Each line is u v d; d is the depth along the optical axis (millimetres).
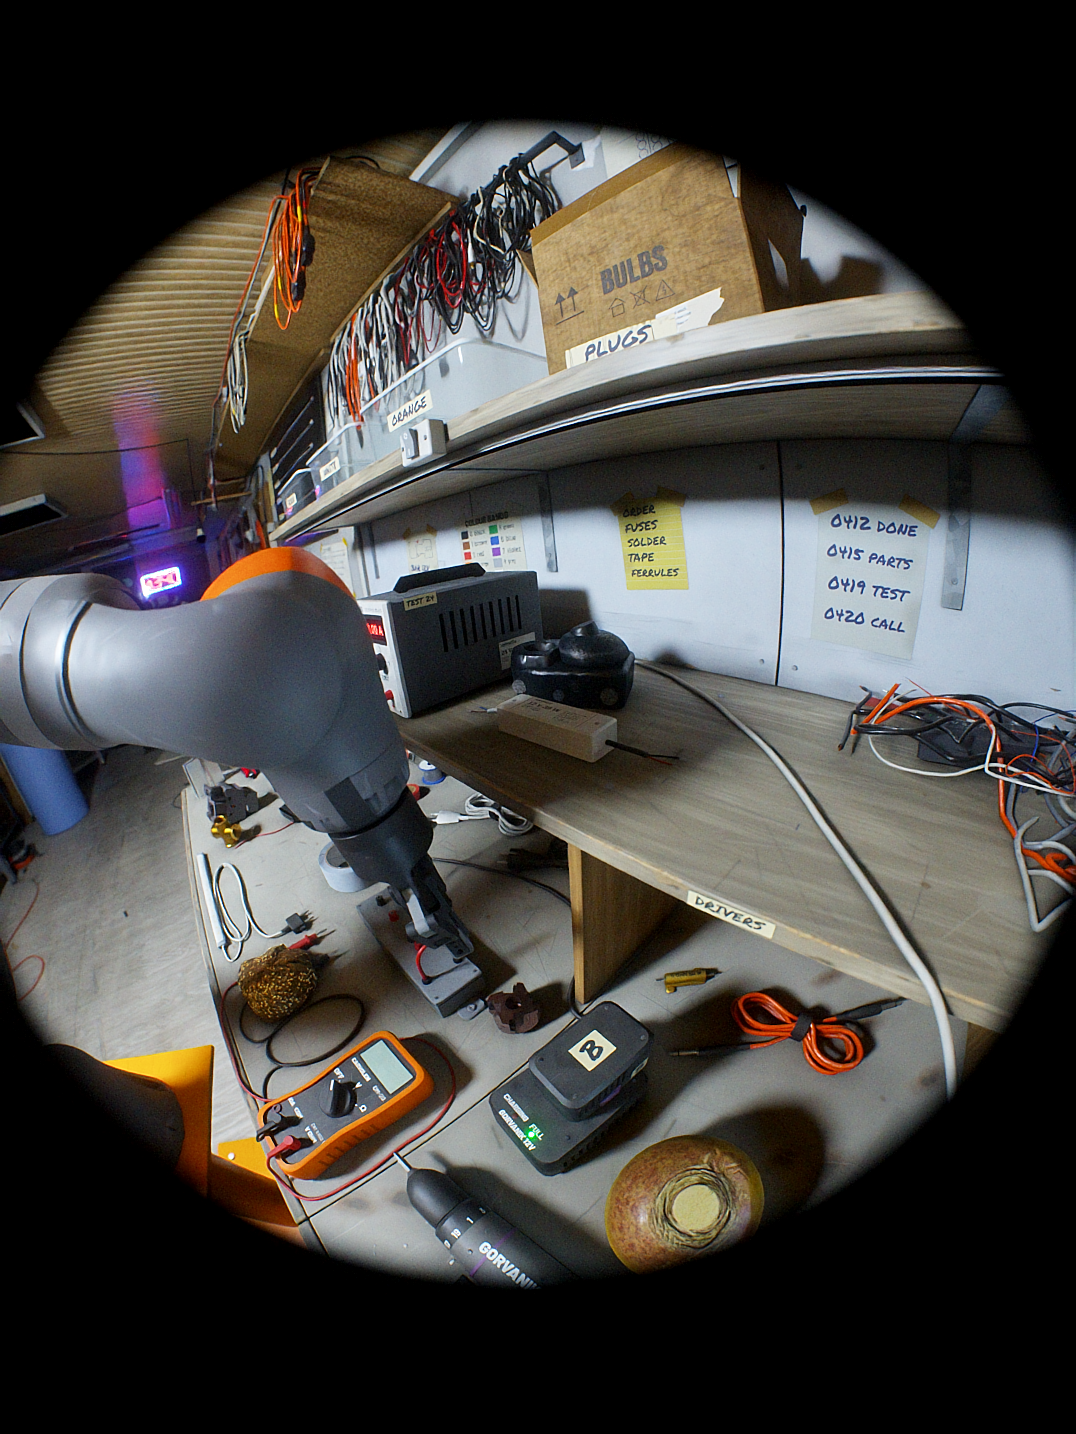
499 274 542
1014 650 261
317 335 911
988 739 233
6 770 1935
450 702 571
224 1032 375
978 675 299
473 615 560
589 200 219
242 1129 685
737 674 542
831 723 393
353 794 260
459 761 419
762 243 181
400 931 518
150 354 905
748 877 233
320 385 1160
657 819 303
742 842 263
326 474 712
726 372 207
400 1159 246
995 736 217
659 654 628
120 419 1238
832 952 171
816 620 434
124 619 170
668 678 569
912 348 119
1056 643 222
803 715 419
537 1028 407
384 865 290
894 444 292
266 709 193
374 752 270
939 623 321
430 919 285
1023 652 253
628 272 240
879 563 354
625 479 559
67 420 1010
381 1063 336
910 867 199
